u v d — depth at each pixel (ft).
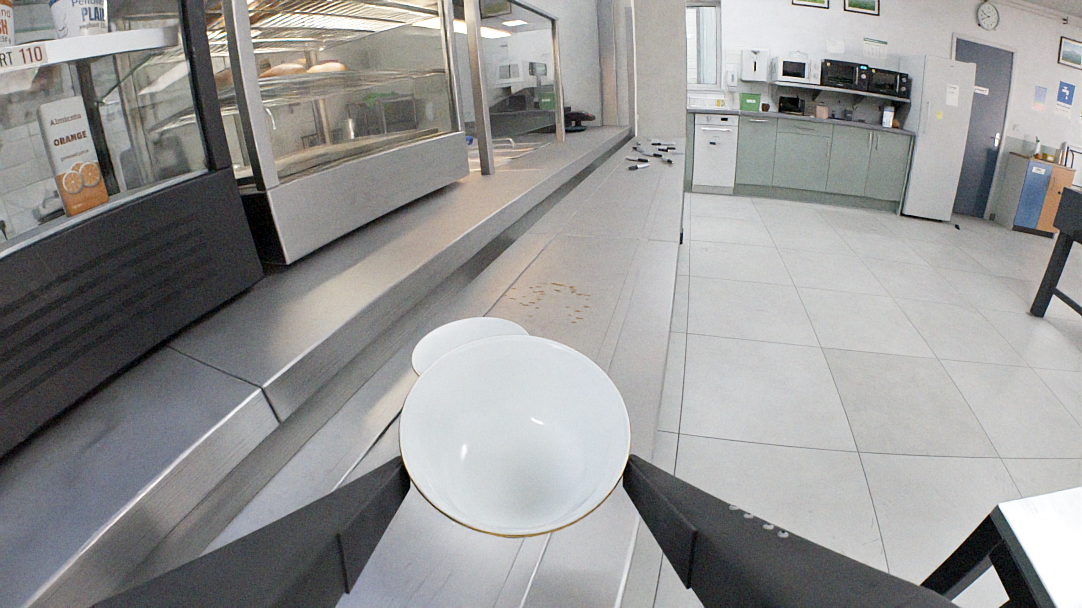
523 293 1.634
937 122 9.254
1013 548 0.633
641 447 0.903
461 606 0.598
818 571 0.194
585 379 0.591
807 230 10.097
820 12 10.676
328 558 0.249
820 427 4.167
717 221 10.976
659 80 7.956
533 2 5.913
